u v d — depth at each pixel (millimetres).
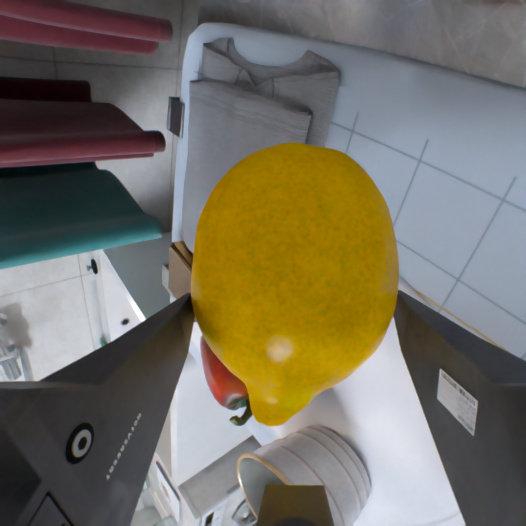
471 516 78
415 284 209
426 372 98
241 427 1033
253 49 266
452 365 84
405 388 232
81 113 472
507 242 163
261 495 315
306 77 227
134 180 970
